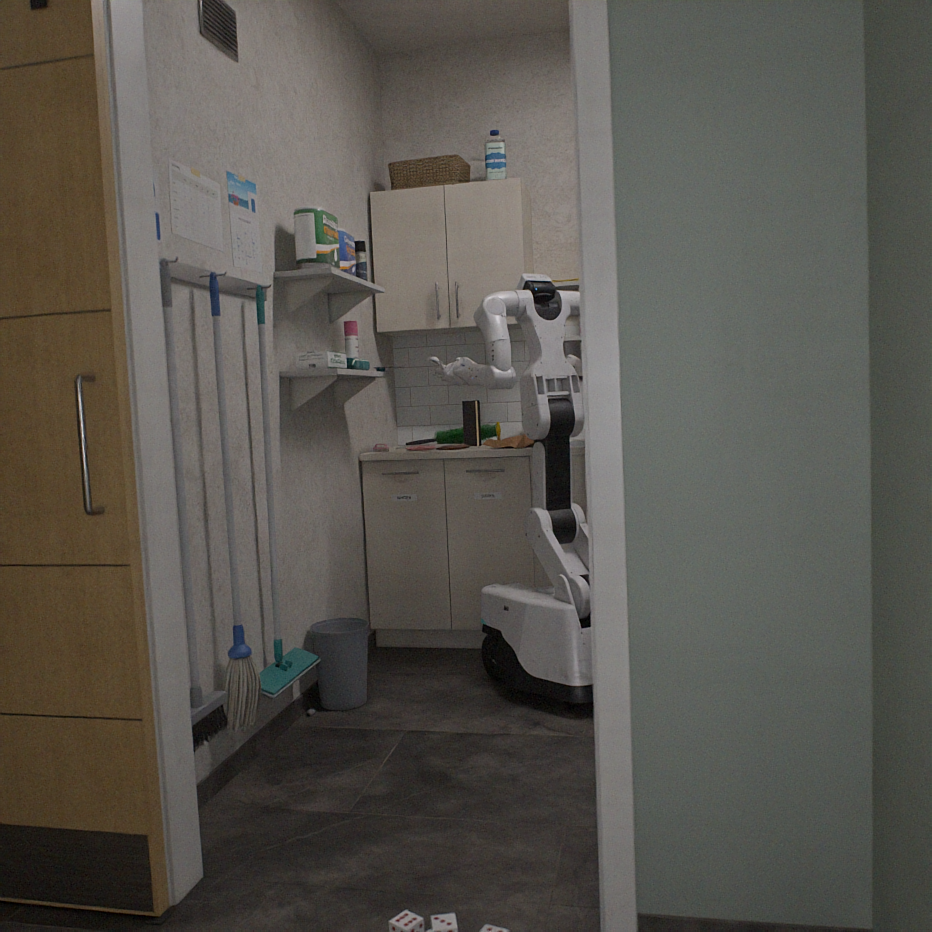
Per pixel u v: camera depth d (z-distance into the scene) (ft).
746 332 5.253
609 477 5.450
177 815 6.468
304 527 10.659
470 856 6.940
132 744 6.142
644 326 5.373
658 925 5.639
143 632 6.144
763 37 5.092
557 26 13.453
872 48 4.810
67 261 5.928
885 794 5.011
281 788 8.343
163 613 6.373
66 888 6.359
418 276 13.291
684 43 5.186
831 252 5.116
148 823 6.170
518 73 13.788
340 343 12.087
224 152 8.879
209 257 8.520
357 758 8.982
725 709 5.467
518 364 14.152
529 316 10.780
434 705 10.460
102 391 5.956
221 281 8.654
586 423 5.493
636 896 5.687
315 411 11.116
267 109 9.928
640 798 5.627
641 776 5.613
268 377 9.772
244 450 9.145
